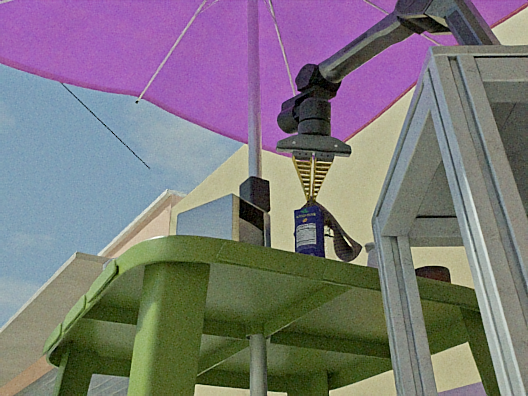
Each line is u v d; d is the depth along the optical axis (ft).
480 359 3.425
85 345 4.407
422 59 8.039
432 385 2.458
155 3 7.458
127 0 7.405
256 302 3.699
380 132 11.451
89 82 8.182
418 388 2.473
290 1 7.565
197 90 8.469
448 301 3.378
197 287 2.906
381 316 3.937
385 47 3.735
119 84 8.359
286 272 3.017
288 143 3.883
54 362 4.378
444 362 8.471
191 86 8.436
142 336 2.762
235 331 4.006
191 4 7.613
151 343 2.649
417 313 2.644
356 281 3.159
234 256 2.914
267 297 3.630
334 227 3.709
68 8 7.408
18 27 7.484
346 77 8.259
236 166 16.297
